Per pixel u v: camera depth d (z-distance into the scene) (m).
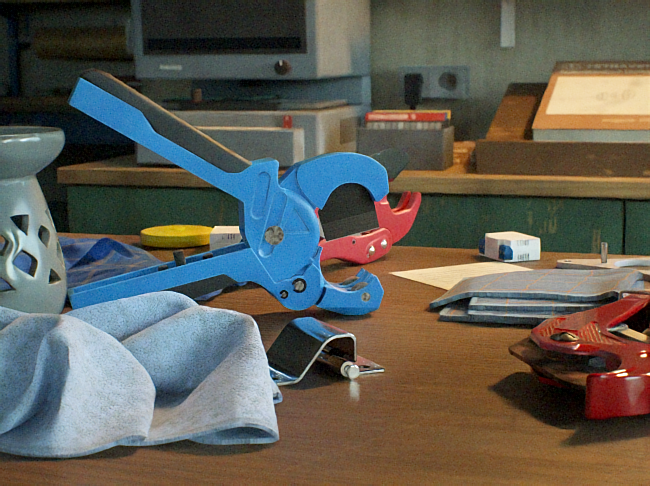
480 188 2.200
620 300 0.750
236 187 0.814
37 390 0.589
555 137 2.222
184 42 2.429
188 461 0.548
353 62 2.556
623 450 0.557
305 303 0.832
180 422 0.580
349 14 2.519
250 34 2.385
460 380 0.676
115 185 2.453
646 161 2.152
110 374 0.607
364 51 2.626
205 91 2.728
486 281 0.875
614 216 2.147
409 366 0.707
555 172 2.202
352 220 0.846
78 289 0.820
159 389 0.648
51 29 5.991
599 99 2.293
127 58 6.074
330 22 2.407
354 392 0.655
